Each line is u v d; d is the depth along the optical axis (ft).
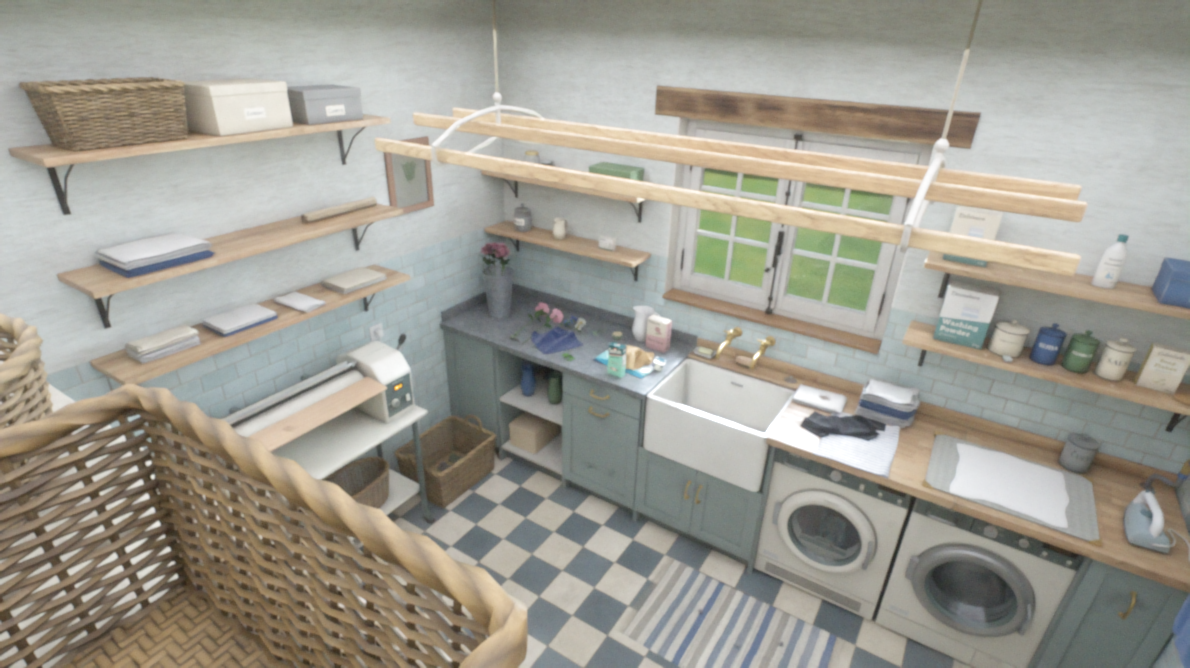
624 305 12.580
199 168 8.021
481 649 1.174
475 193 12.490
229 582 1.985
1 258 6.604
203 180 8.100
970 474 8.672
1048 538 7.717
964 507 8.142
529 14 11.354
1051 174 8.131
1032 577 8.279
